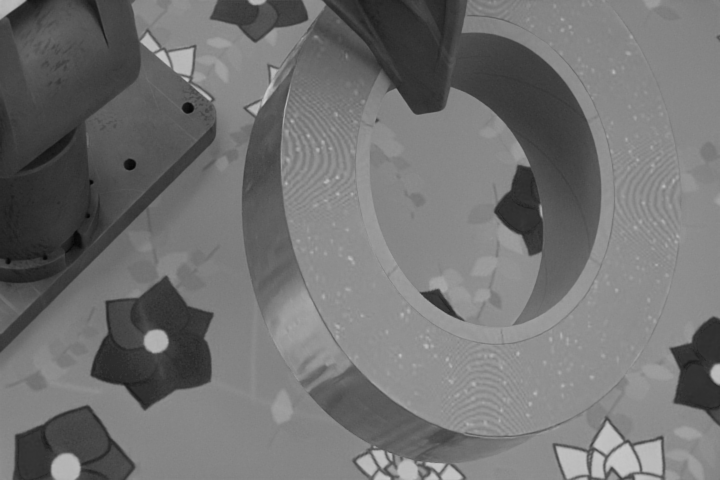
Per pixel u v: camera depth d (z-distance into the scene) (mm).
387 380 611
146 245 962
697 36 1048
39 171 895
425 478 902
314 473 901
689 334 950
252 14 1042
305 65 621
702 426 923
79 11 845
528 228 978
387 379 611
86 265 952
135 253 959
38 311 936
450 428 614
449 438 623
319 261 611
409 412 612
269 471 900
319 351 624
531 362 626
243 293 950
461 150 1001
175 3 1043
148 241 963
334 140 620
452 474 904
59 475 894
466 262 965
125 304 944
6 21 815
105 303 943
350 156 620
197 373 925
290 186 613
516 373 624
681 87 1029
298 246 610
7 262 931
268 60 1026
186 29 1034
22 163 848
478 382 620
